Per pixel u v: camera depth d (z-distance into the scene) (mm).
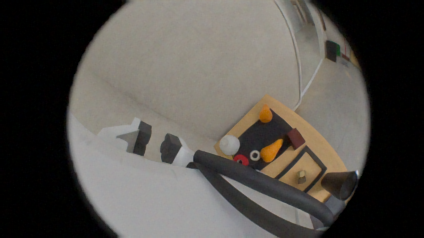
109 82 181
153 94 338
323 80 775
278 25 287
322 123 715
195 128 555
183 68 332
